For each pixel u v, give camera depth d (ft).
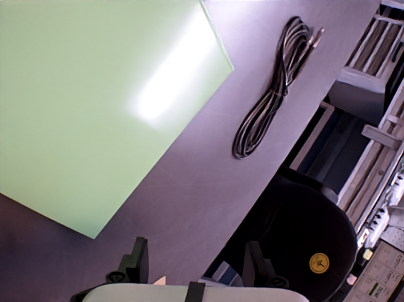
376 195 5.674
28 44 0.470
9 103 0.488
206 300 0.420
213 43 0.767
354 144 8.829
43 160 0.579
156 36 0.643
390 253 6.640
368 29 6.985
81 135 0.619
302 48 1.096
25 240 0.658
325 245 3.775
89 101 0.600
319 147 8.391
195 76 0.774
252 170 1.272
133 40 0.609
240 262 4.401
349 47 1.478
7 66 0.460
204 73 0.791
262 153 1.270
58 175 0.617
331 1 1.164
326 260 3.681
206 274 8.457
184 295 0.430
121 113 0.667
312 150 8.269
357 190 5.986
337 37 1.332
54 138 0.578
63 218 0.670
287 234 4.097
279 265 4.019
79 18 0.512
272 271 0.609
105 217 0.761
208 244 1.286
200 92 0.811
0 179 0.528
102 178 0.704
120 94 0.644
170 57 0.694
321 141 8.375
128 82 0.645
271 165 1.380
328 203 4.052
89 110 0.608
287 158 8.852
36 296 0.745
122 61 0.613
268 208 4.390
